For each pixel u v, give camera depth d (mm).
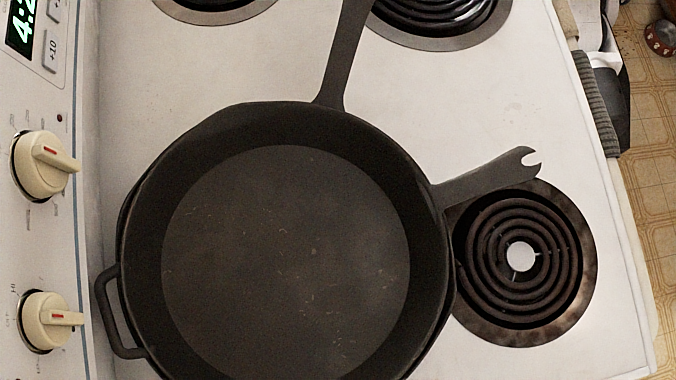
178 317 521
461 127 643
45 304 345
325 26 667
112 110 612
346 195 570
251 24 659
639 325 593
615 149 726
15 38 383
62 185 394
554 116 660
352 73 651
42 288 370
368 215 566
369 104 641
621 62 1414
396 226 565
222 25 655
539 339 577
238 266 540
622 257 615
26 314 337
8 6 379
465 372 563
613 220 627
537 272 638
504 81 667
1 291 326
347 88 645
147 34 644
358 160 574
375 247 557
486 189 534
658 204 1670
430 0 679
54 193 387
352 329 532
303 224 558
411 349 494
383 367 500
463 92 657
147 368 535
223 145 558
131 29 644
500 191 626
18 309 337
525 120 654
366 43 665
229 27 656
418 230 547
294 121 559
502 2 701
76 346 392
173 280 531
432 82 657
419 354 486
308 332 528
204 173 563
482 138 642
